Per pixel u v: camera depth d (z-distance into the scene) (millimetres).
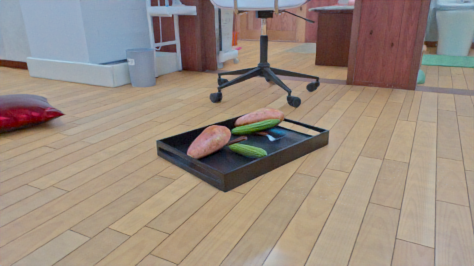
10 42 2695
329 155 1194
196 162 1036
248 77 1899
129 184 1022
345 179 1034
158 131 1437
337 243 765
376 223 832
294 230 808
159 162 1158
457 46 3098
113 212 888
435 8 3646
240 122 1396
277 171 1085
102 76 2183
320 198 936
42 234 810
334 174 1064
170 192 975
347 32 2662
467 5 2919
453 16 2992
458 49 3104
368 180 1027
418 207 894
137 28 2543
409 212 874
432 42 3743
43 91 2106
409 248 749
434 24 3693
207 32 2581
